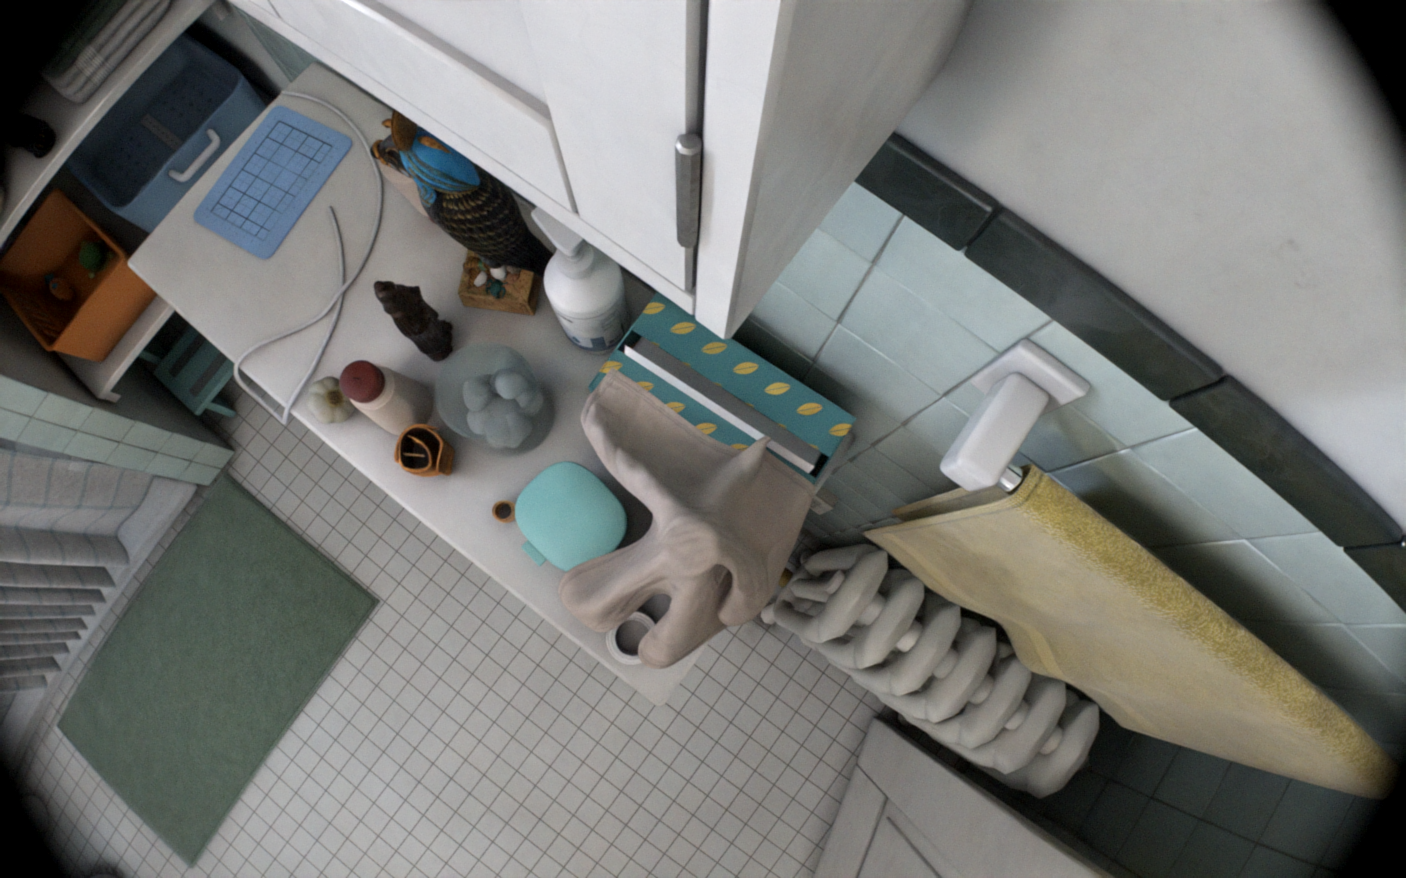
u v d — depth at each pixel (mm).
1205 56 212
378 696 1434
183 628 1437
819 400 627
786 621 1159
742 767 1430
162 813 1356
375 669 1444
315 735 1413
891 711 1461
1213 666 431
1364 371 268
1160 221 287
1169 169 262
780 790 1424
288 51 905
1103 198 299
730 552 482
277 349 709
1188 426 382
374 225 734
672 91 149
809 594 1171
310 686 1426
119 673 1411
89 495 1176
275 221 734
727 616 601
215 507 1491
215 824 1359
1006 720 881
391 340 714
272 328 713
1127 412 413
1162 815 875
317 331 714
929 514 659
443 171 505
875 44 169
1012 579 556
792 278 556
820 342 627
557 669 1457
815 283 538
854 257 471
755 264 220
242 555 1473
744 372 630
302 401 699
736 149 154
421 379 707
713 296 239
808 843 1404
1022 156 310
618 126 179
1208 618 412
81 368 1124
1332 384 288
